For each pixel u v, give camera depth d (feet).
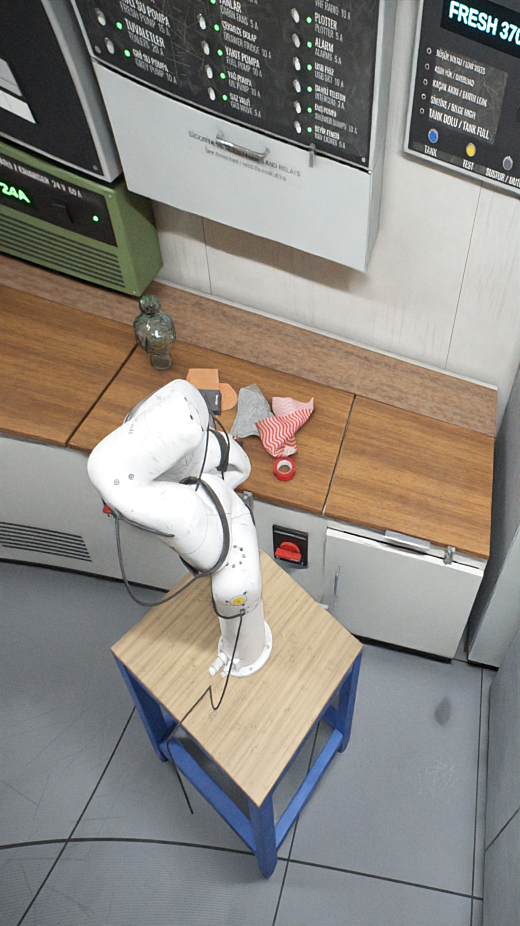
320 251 4.922
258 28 3.940
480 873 5.440
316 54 3.990
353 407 5.685
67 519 5.385
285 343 5.968
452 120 4.582
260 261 5.804
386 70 4.307
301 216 4.741
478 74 4.362
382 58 4.032
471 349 6.202
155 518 2.870
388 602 5.660
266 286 5.981
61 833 4.943
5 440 4.753
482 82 4.393
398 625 5.922
